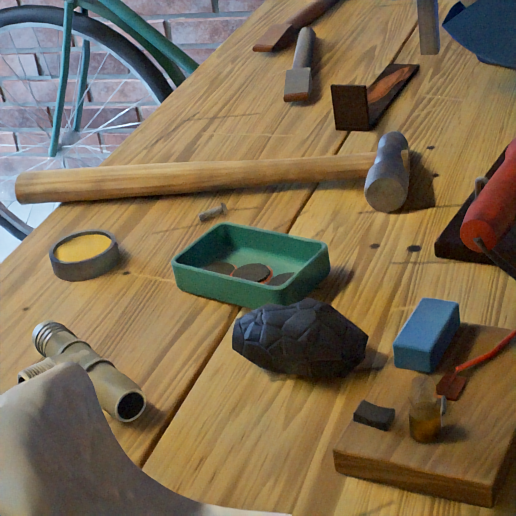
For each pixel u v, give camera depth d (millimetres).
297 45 1017
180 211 776
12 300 699
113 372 572
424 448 490
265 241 689
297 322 561
